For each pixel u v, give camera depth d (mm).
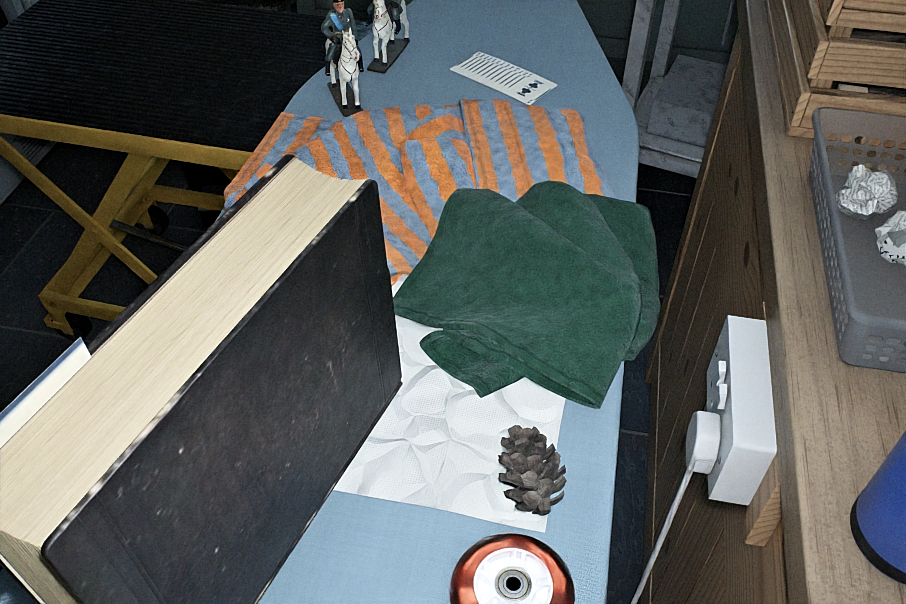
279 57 1460
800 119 856
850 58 798
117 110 1341
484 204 673
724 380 714
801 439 602
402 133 799
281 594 499
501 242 653
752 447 643
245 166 793
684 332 1340
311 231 431
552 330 611
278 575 508
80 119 1323
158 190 2001
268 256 422
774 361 687
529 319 622
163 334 385
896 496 492
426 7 1032
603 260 641
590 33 987
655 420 1518
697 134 2081
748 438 647
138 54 1468
